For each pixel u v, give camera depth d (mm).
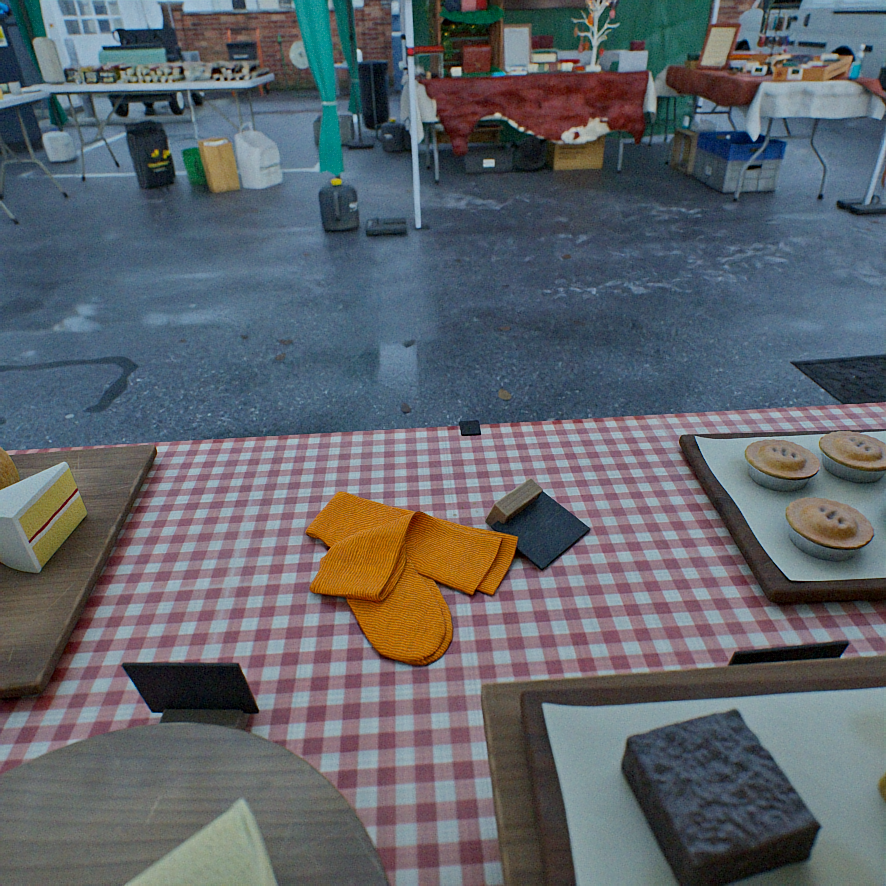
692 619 532
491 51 5244
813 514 567
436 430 783
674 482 686
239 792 346
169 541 628
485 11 4893
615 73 5034
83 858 321
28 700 484
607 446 746
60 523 596
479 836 396
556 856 286
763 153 4713
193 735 375
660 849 285
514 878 295
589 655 505
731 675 382
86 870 316
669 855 278
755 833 266
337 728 459
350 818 334
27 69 9530
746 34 10423
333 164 4214
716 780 284
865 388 2343
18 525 543
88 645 525
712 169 4985
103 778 355
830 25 8386
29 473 698
